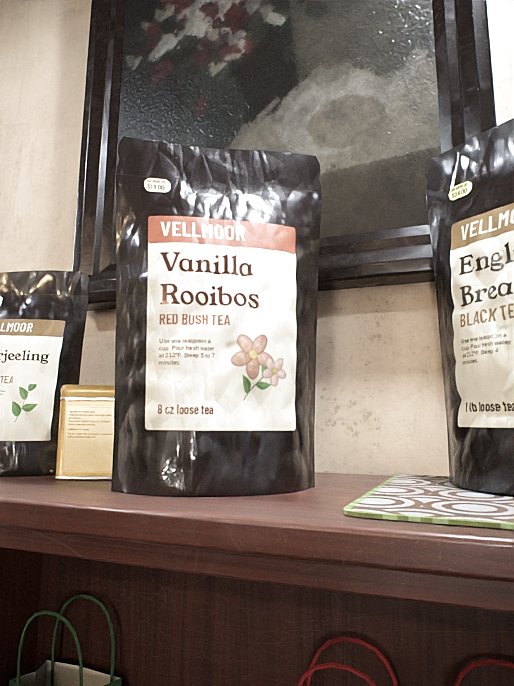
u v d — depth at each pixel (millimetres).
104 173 743
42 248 814
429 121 586
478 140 465
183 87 722
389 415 582
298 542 289
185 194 458
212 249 432
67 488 425
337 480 500
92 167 748
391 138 599
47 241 812
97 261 723
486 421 392
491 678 485
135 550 340
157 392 401
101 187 741
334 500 374
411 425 572
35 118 864
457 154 481
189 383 398
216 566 318
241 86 686
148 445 397
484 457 391
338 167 618
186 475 387
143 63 756
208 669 587
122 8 785
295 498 382
